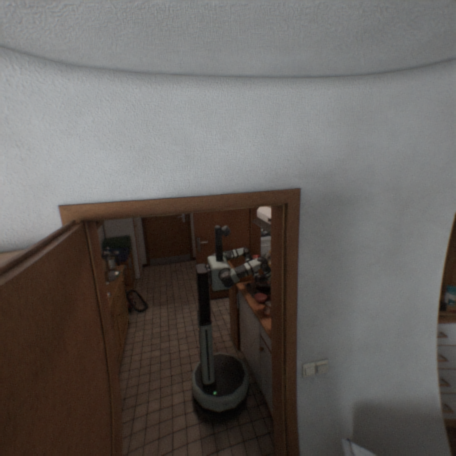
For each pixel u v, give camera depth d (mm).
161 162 988
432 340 1568
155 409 2400
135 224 4881
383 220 1307
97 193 961
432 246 1414
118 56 776
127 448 2173
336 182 1193
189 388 2569
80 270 854
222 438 2157
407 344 1541
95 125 909
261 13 590
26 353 547
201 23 610
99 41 700
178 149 991
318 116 1096
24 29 710
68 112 884
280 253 1246
